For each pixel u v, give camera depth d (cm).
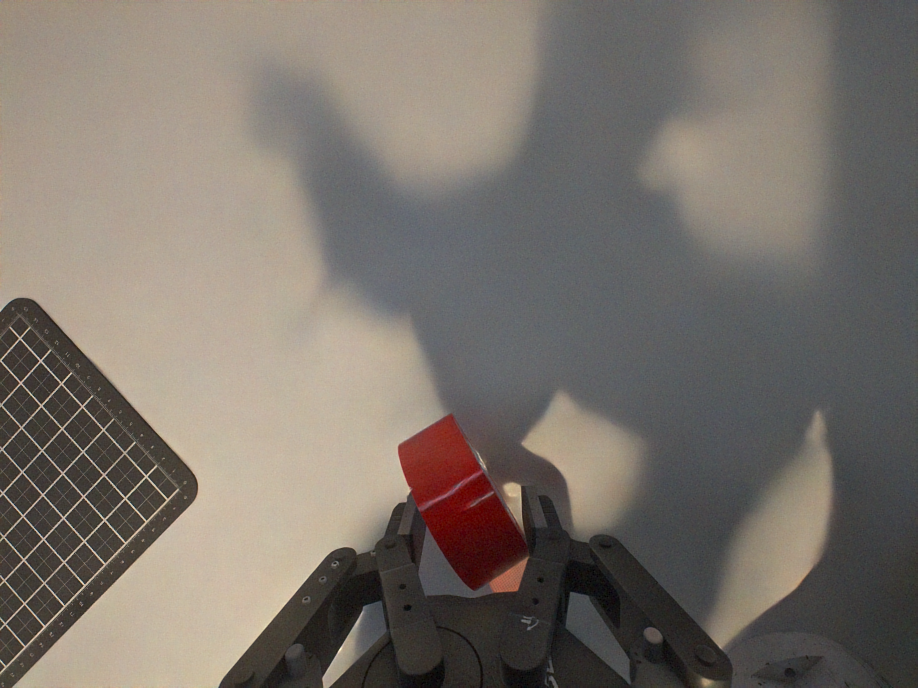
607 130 27.5
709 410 27.3
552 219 27.9
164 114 30.2
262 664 10.9
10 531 31.9
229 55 29.7
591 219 27.7
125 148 30.6
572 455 28.2
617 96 27.4
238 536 30.4
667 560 27.8
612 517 28.0
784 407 26.9
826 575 26.9
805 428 26.8
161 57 30.2
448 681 10.1
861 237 26.3
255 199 29.8
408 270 28.9
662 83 27.1
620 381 27.8
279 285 29.7
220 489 30.5
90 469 31.2
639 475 27.8
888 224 26.1
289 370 29.8
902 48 25.8
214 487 30.5
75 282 31.2
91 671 31.8
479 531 17.3
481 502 17.4
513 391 28.4
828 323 26.5
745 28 26.6
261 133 29.6
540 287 28.1
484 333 28.5
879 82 26.0
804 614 27.1
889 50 25.9
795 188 26.5
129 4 30.3
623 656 28.2
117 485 31.0
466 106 28.3
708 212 27.0
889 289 26.2
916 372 26.2
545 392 28.2
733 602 27.4
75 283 31.2
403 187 28.8
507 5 27.9
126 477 30.9
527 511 17.6
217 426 30.4
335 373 29.5
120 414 30.8
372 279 29.1
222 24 29.7
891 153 26.0
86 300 31.1
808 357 26.7
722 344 27.1
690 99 27.0
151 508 30.8
